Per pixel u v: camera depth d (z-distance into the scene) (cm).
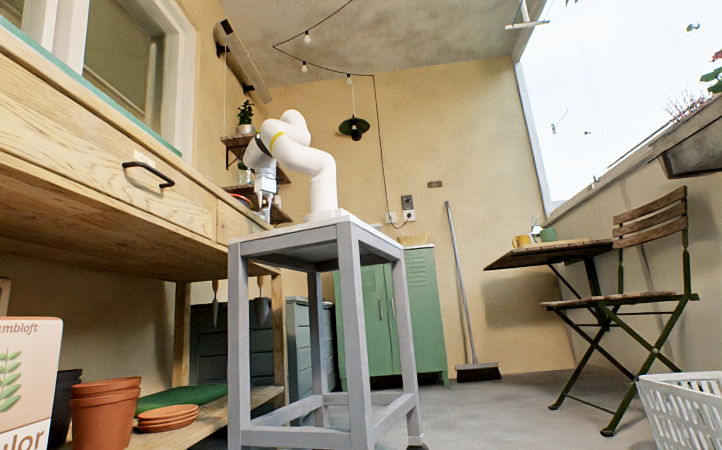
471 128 295.2
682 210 131.7
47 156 49.3
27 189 51.5
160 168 73.7
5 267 90.6
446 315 263.5
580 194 223.7
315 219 101.8
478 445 117.7
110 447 68.5
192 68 197.9
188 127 187.8
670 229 137.0
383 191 290.0
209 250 96.6
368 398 73.9
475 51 299.2
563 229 244.6
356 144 301.8
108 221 67.4
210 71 213.8
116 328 123.0
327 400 115.4
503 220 275.4
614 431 120.0
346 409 185.9
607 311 126.3
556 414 144.2
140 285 136.8
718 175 126.9
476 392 199.0
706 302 137.1
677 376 99.3
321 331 122.4
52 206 58.2
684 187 132.6
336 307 232.8
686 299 125.7
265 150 132.5
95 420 67.8
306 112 313.4
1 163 44.0
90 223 67.7
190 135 188.9
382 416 82.4
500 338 256.3
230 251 91.5
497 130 292.6
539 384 204.6
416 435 103.5
